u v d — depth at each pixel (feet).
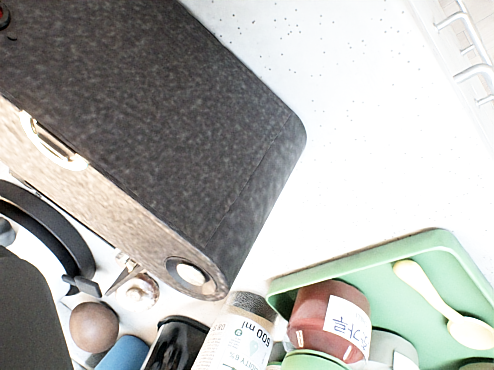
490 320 0.929
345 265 0.922
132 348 1.716
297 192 0.888
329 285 0.992
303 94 0.728
